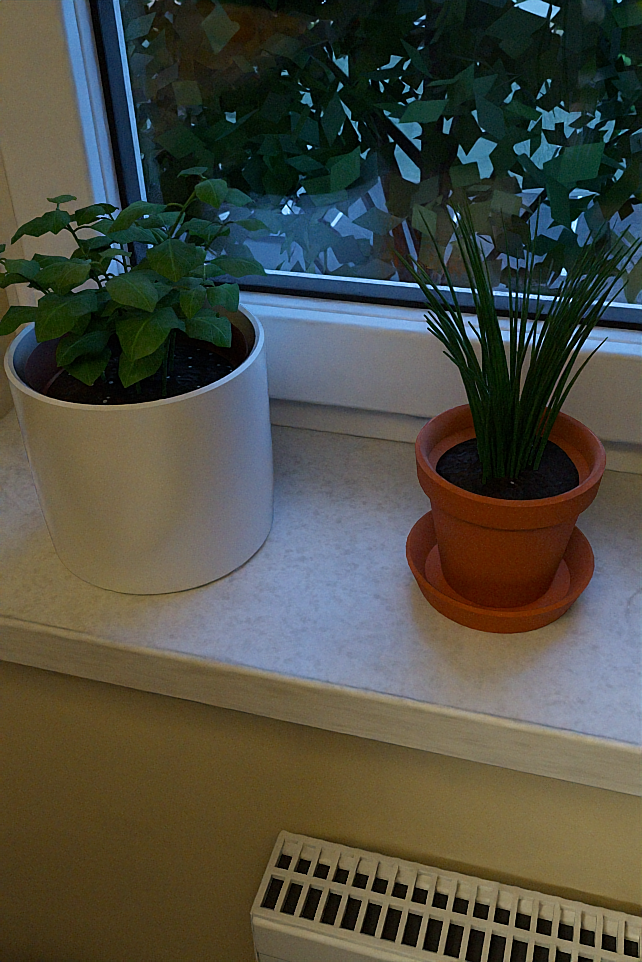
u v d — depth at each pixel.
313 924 0.636
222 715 0.688
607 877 0.671
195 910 0.868
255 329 0.565
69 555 0.579
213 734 0.705
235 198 0.498
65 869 0.894
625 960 0.610
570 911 0.642
